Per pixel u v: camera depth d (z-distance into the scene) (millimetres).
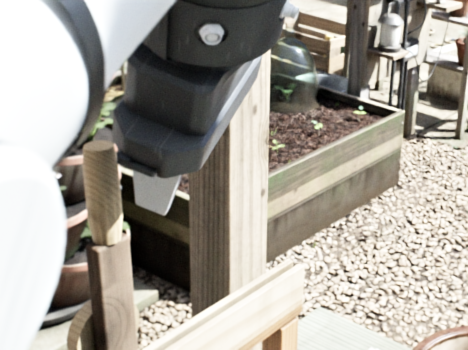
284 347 909
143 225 2435
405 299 2488
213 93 432
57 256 197
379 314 2399
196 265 1093
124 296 565
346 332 1065
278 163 2666
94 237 539
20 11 226
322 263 2626
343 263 2637
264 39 424
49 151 237
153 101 439
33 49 226
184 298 2385
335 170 2796
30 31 226
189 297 2390
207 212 1049
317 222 2786
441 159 3498
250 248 1086
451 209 3105
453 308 2462
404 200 3103
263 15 407
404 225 2940
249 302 832
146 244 2454
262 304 853
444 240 2841
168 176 457
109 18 254
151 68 425
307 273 2572
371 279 2560
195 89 427
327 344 1038
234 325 820
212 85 430
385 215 2978
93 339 568
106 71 257
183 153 447
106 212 530
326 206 2809
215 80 433
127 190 2428
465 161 3496
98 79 250
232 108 488
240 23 400
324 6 5898
